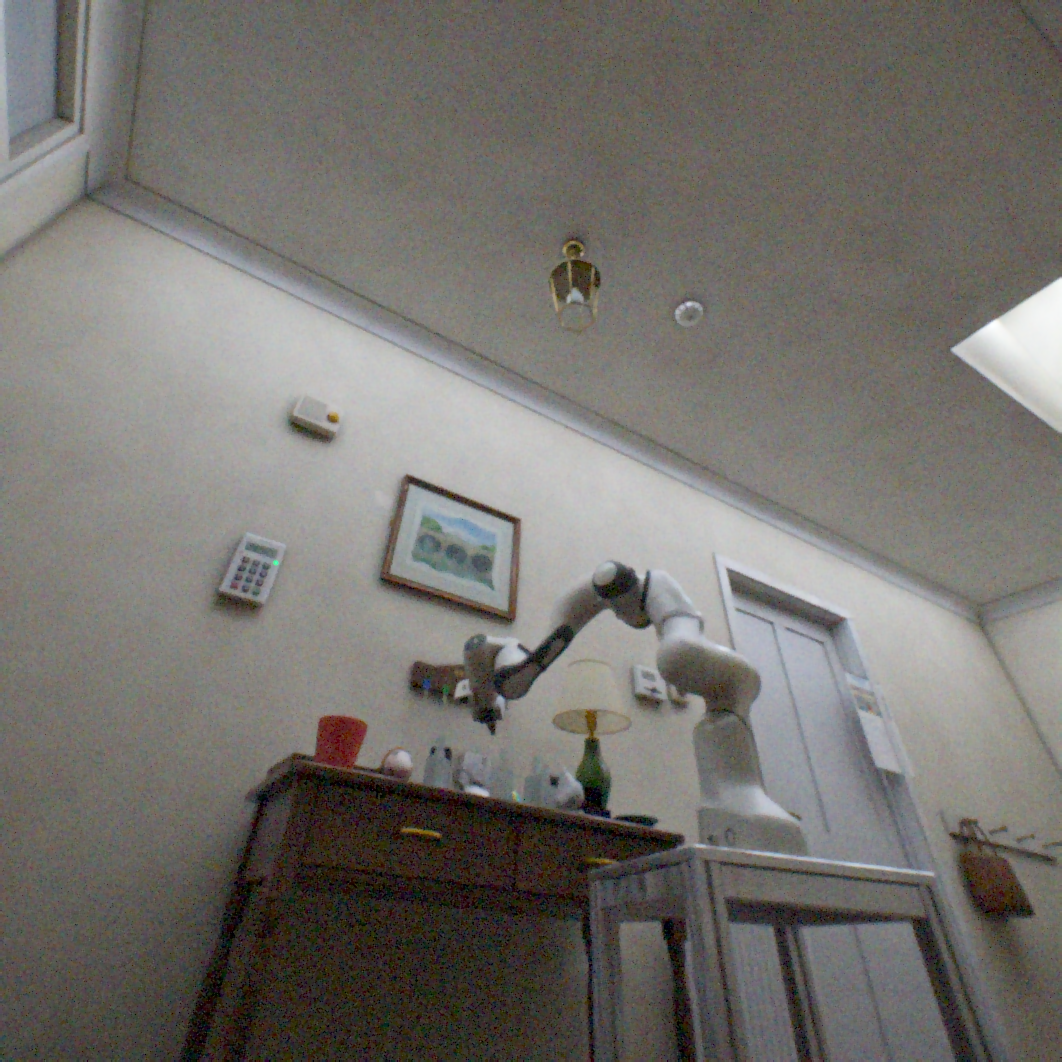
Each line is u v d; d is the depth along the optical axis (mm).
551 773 1784
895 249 2209
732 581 2983
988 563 3751
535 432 2725
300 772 1087
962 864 2556
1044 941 2548
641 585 1436
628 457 3018
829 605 3201
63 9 1626
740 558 3027
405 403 2378
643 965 1601
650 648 2311
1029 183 2007
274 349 2176
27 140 1711
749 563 3044
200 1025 1059
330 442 2065
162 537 1582
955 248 2194
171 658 1431
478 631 1938
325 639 1656
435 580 1959
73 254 1951
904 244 2193
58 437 1589
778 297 2389
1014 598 4020
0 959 1031
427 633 1835
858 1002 2010
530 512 2397
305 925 1275
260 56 1844
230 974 1171
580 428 2918
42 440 1563
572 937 1547
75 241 1986
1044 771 3429
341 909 1324
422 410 2407
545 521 2413
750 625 2918
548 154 2019
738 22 1715
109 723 1297
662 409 2891
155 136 2043
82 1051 1020
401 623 1808
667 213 2152
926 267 2257
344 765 1164
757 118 1901
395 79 1872
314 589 1723
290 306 2351
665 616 1315
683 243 2236
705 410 2881
